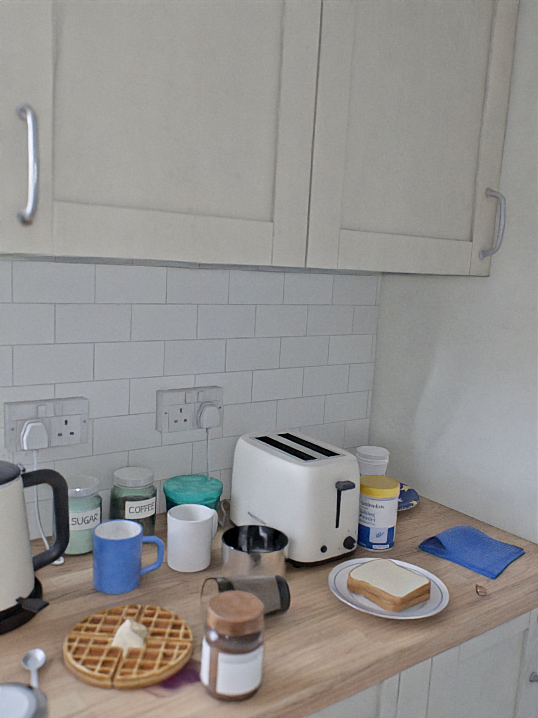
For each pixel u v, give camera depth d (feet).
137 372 4.273
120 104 2.879
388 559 3.768
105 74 2.821
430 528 4.551
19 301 3.763
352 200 3.762
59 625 3.136
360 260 3.839
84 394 4.082
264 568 3.582
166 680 2.772
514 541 4.413
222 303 4.575
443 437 5.010
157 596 3.447
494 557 4.098
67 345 3.969
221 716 2.577
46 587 3.479
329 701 2.850
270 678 2.825
